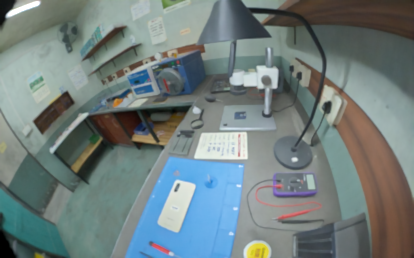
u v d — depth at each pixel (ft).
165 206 1.065
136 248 0.717
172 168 1.463
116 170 4.750
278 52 3.144
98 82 5.543
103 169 4.876
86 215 2.818
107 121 4.709
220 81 3.435
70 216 2.536
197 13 2.816
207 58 3.841
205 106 2.500
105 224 2.695
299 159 1.172
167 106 3.190
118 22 3.062
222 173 1.316
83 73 4.375
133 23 3.137
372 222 0.234
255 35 0.376
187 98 2.963
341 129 0.867
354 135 0.666
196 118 2.226
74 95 4.090
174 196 1.147
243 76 1.482
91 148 4.767
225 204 1.041
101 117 4.650
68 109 3.823
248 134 1.710
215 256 0.683
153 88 3.412
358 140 0.610
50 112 2.731
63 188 3.800
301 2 0.338
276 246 0.658
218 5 0.369
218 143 1.679
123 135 5.107
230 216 0.950
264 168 1.272
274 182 1.048
